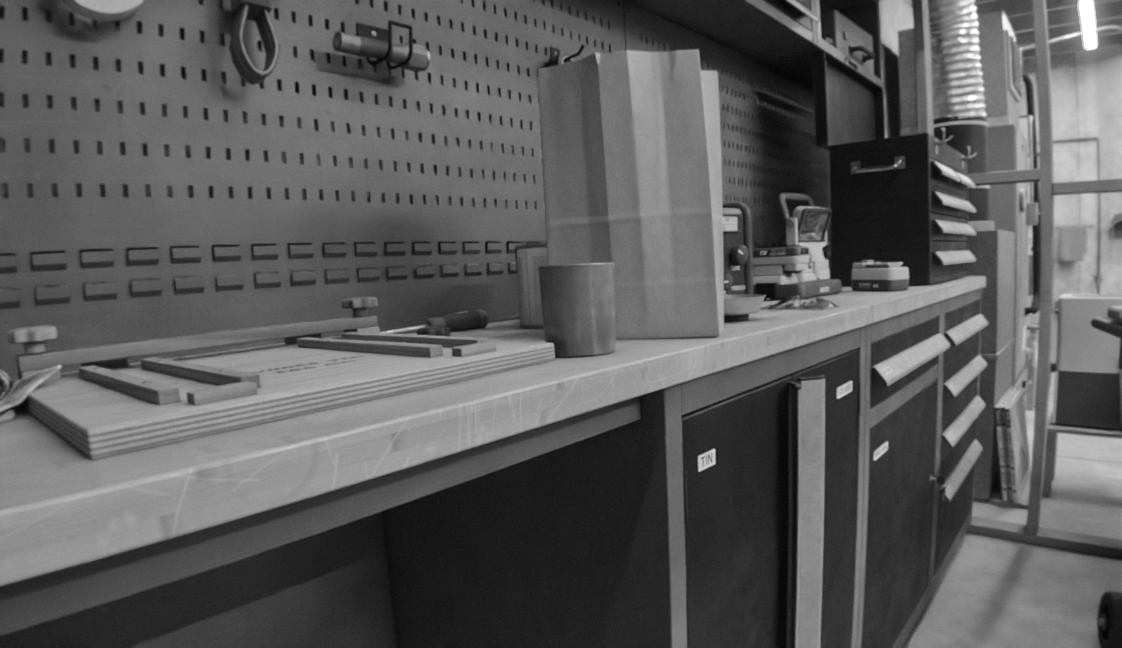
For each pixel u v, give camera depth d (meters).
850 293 1.508
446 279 1.094
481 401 0.470
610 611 0.766
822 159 2.345
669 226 0.764
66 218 0.681
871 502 1.256
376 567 1.088
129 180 0.730
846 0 2.221
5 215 0.633
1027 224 3.152
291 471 0.364
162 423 0.369
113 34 0.700
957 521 2.034
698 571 0.747
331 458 0.383
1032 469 2.134
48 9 0.644
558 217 0.800
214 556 0.371
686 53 0.743
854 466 1.160
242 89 0.824
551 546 0.821
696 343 0.723
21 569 0.263
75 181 0.685
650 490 0.703
